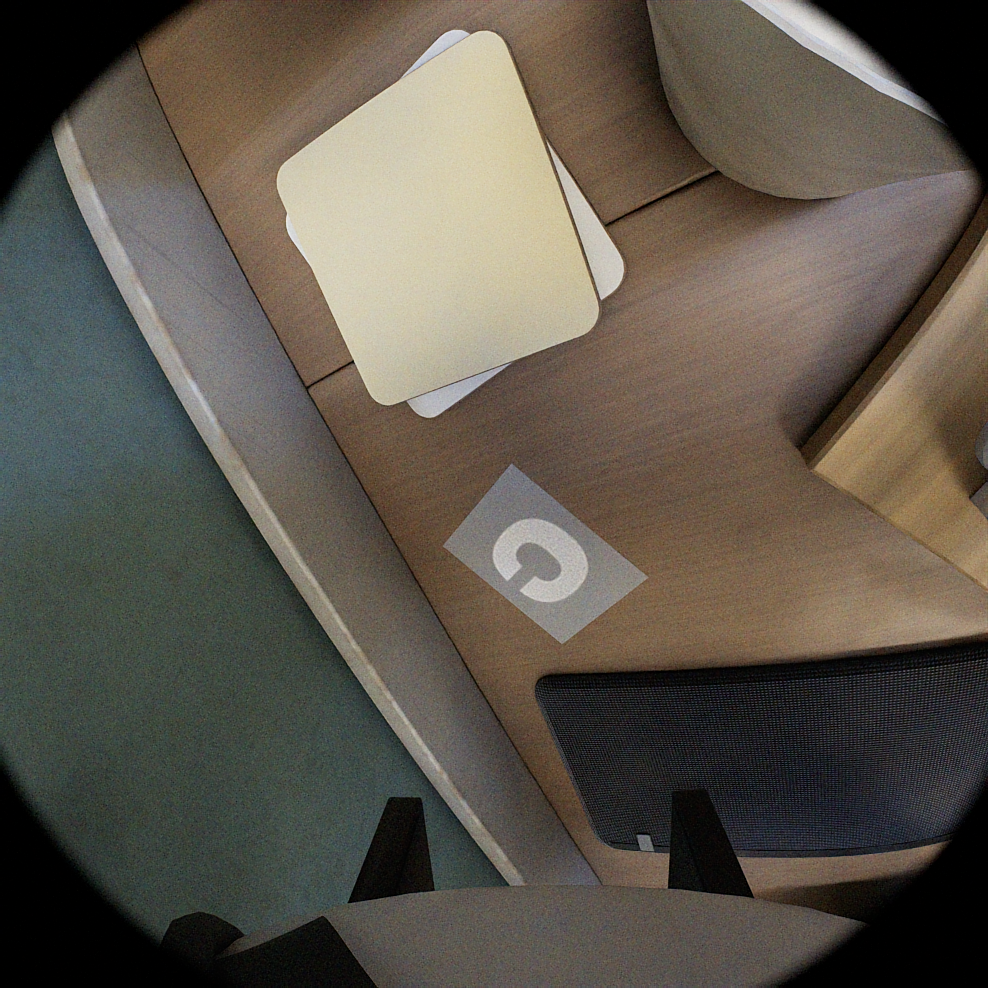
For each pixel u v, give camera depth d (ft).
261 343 0.635
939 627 0.534
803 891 0.820
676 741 0.720
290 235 0.582
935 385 0.398
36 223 0.451
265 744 0.543
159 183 0.548
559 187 0.460
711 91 0.230
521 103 0.436
